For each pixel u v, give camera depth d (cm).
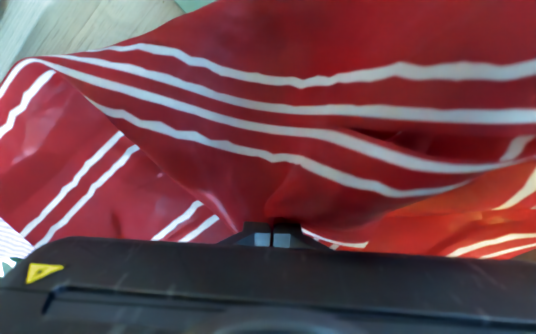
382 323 8.9
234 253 12.3
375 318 9.1
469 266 11.1
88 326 8.7
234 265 11.5
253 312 7.1
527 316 8.7
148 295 10.2
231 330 6.9
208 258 12.0
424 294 9.7
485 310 9.0
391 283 10.3
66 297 10.4
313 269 11.1
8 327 8.7
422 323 8.9
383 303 9.4
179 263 11.7
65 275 11.1
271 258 11.9
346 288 10.1
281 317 6.8
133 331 8.5
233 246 13.0
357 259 11.7
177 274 11.1
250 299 9.7
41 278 10.9
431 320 9.0
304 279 10.6
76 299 10.2
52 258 12.2
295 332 6.7
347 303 9.4
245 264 11.6
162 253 12.4
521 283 10.1
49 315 9.5
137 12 19.3
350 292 9.9
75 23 20.0
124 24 19.6
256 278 10.7
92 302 10.1
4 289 10.3
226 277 10.8
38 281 10.8
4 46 21.1
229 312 7.4
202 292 10.1
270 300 9.6
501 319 8.7
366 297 9.6
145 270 11.3
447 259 11.6
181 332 8.4
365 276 10.7
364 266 11.2
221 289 10.2
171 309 9.7
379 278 10.5
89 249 12.9
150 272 11.2
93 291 10.5
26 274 11.1
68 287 10.6
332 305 9.3
